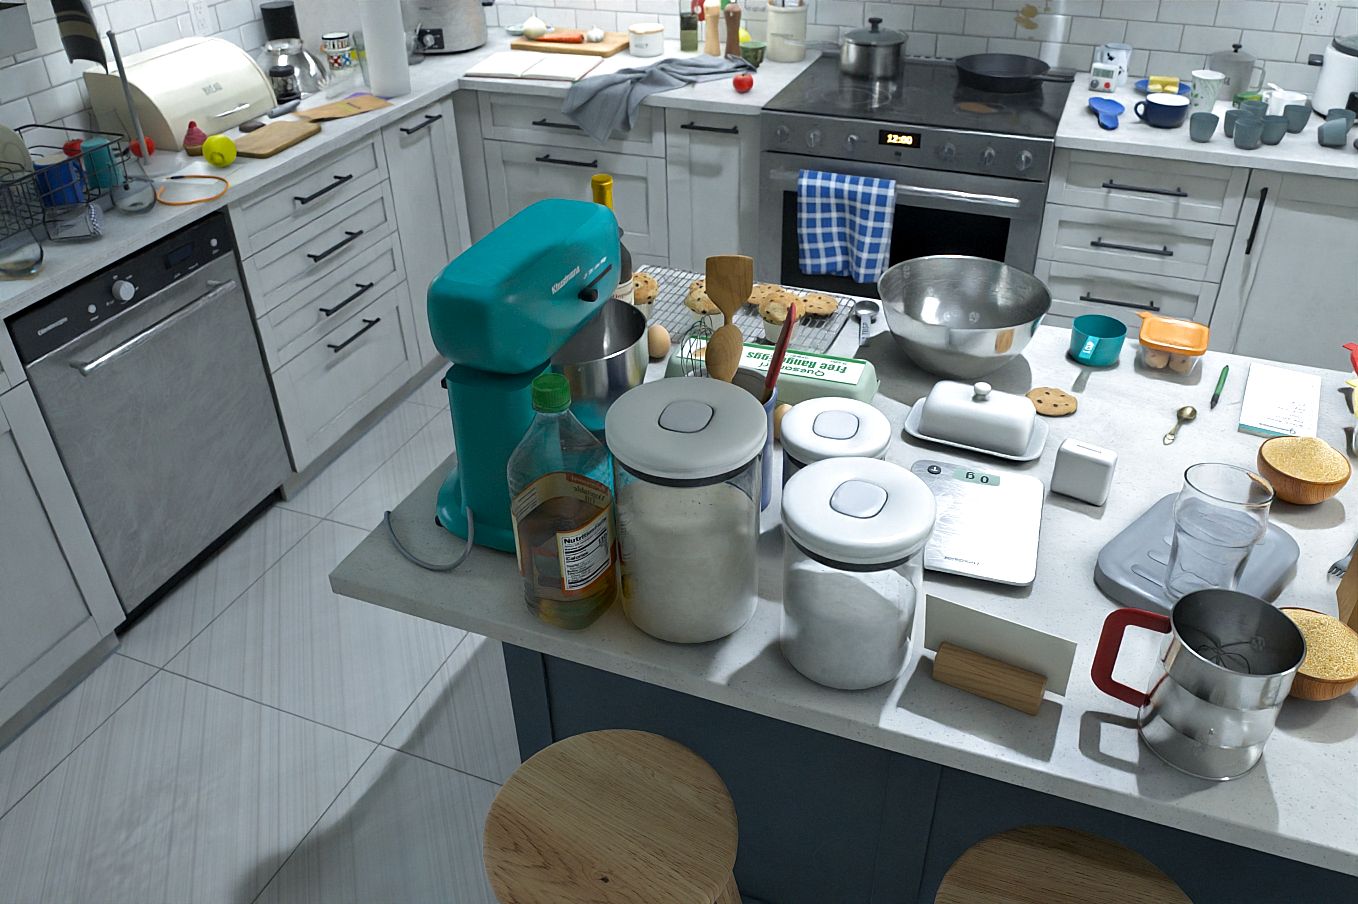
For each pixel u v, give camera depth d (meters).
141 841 2.029
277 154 2.594
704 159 3.033
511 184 3.319
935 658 1.094
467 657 2.434
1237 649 1.036
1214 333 2.745
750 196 3.032
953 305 1.735
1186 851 1.386
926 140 2.709
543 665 1.677
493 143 3.255
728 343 1.158
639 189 3.162
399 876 1.961
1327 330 2.641
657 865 1.238
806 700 1.091
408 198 3.089
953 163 2.714
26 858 1.997
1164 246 2.672
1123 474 1.410
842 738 1.515
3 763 2.189
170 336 2.367
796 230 3.060
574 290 1.227
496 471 1.243
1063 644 1.016
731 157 2.999
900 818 1.551
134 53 2.809
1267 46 2.872
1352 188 2.445
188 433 2.474
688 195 3.104
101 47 2.438
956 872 1.218
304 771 2.167
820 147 2.823
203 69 2.737
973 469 1.395
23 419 2.051
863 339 1.726
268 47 3.074
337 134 2.716
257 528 2.848
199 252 2.393
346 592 1.276
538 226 1.249
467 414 1.213
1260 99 2.757
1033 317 1.635
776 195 2.936
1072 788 1.006
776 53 3.208
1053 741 1.039
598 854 1.252
